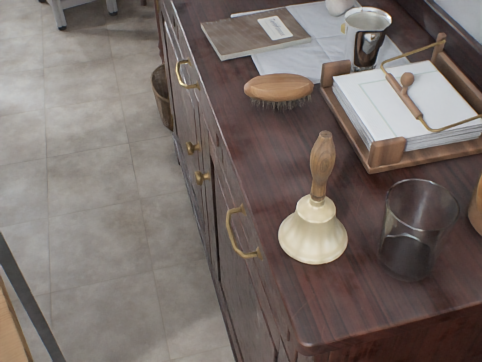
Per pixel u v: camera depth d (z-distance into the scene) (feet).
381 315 1.931
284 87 2.643
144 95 7.563
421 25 3.272
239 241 3.249
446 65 2.763
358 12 2.887
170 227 5.909
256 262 2.769
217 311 5.183
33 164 6.627
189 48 3.159
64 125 7.134
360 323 1.910
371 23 2.918
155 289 5.364
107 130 7.052
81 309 5.218
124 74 7.920
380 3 3.490
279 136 2.606
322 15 3.389
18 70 8.028
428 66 2.773
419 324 1.951
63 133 7.023
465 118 2.482
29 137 6.977
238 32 3.197
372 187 2.365
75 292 5.352
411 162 2.425
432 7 3.129
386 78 2.675
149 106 7.389
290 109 2.712
